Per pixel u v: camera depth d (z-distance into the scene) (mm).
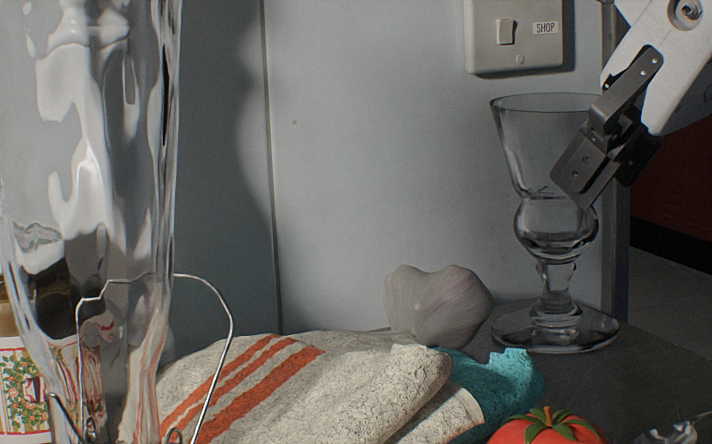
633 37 639
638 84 637
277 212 760
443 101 794
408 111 784
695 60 620
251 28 727
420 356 524
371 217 789
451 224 817
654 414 641
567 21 823
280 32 735
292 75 744
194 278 529
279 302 775
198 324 753
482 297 736
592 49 837
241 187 746
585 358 730
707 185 3853
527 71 817
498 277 842
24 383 553
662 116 641
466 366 622
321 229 775
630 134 670
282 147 752
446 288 730
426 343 733
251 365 601
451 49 788
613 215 872
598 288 884
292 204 763
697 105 664
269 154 751
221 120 731
